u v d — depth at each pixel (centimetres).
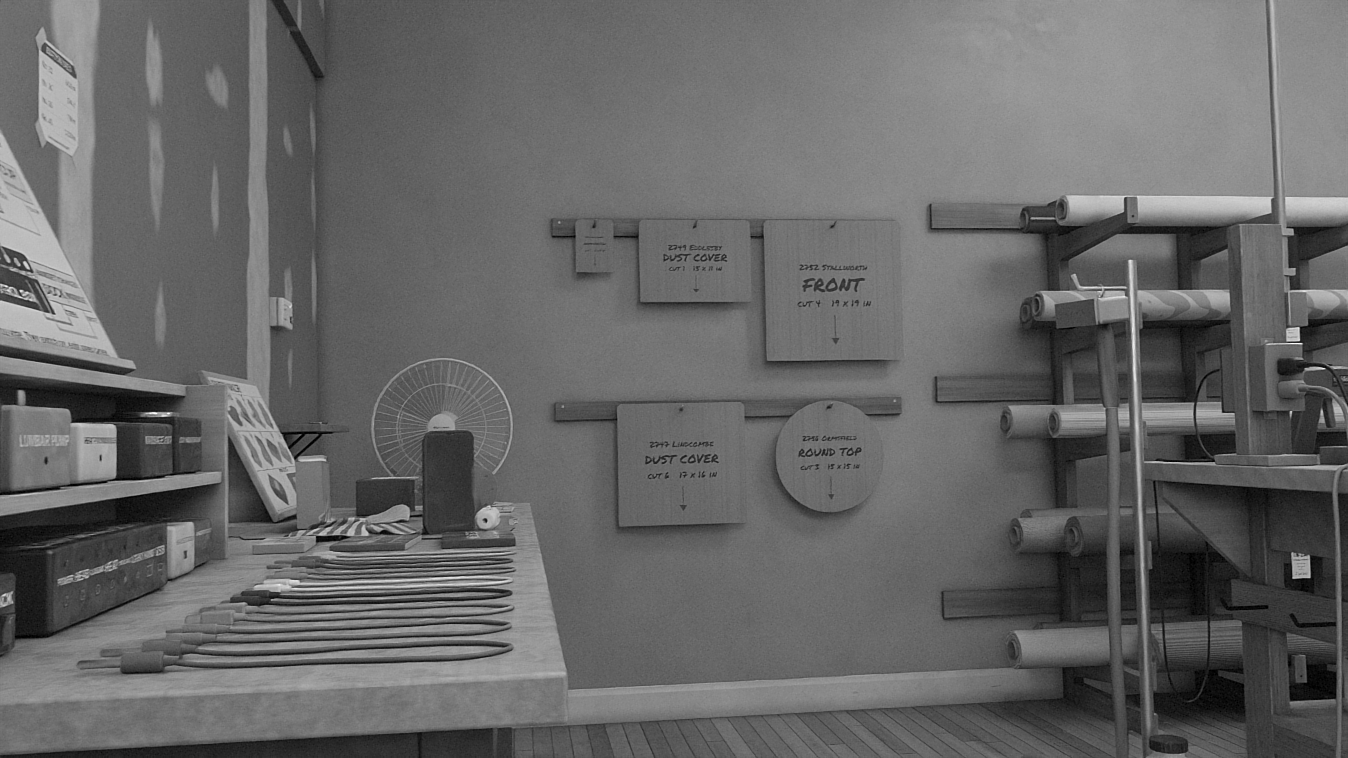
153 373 204.9
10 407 92.3
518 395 383.8
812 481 390.6
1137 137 418.1
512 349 384.2
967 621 401.0
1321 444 404.8
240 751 76.7
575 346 387.1
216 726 72.8
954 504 402.3
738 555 391.2
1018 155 411.6
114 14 187.5
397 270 380.3
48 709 71.5
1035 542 367.3
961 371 404.9
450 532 176.3
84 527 118.6
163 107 213.2
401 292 380.2
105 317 181.2
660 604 386.9
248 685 73.7
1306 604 209.4
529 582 123.0
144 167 201.6
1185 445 414.3
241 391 245.8
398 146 382.2
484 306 383.6
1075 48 416.4
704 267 389.1
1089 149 415.3
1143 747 203.1
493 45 388.1
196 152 235.0
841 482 392.0
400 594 114.8
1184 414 376.8
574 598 383.1
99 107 180.0
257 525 216.7
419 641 86.2
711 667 388.2
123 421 139.2
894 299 397.5
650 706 384.1
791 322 392.2
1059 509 387.9
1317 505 210.4
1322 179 427.3
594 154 391.0
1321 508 209.3
